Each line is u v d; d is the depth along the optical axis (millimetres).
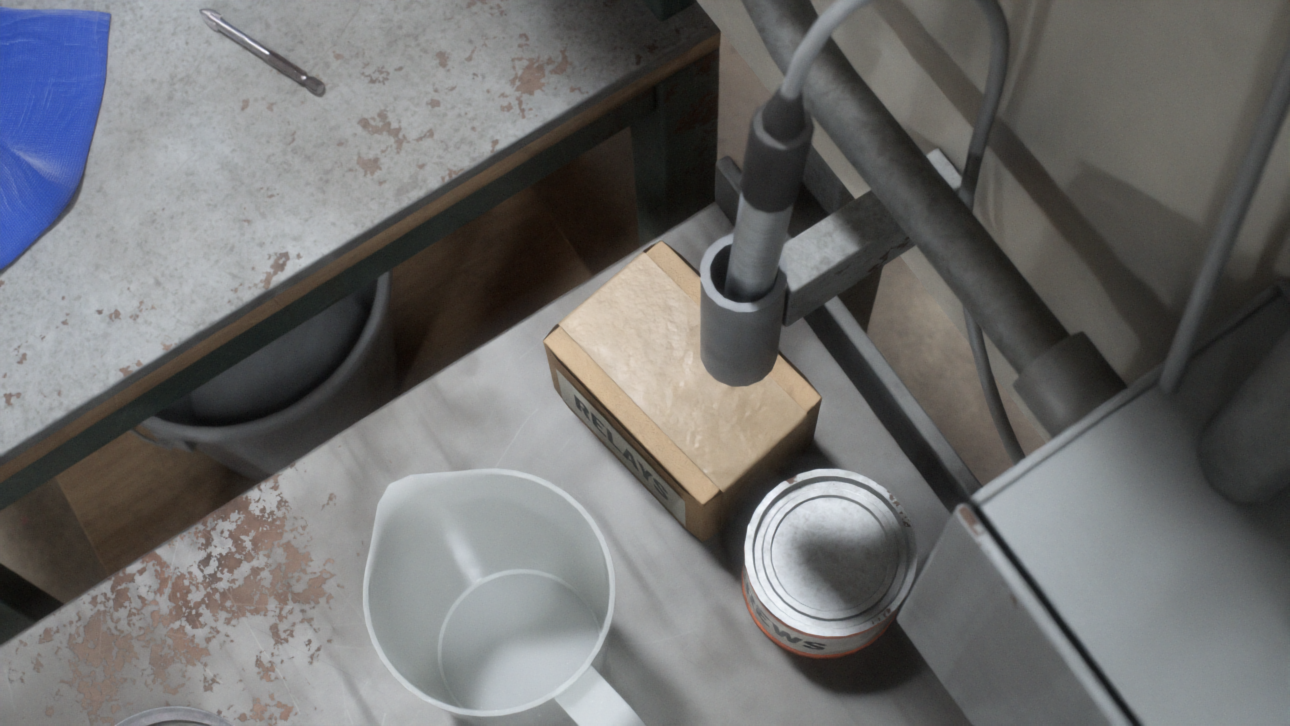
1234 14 368
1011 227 543
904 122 573
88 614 732
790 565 685
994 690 447
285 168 876
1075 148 473
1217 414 383
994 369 627
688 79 938
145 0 917
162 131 887
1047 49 455
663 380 700
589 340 707
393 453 755
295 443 1289
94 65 902
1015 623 395
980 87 506
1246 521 386
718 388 698
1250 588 380
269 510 747
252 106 890
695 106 972
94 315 849
